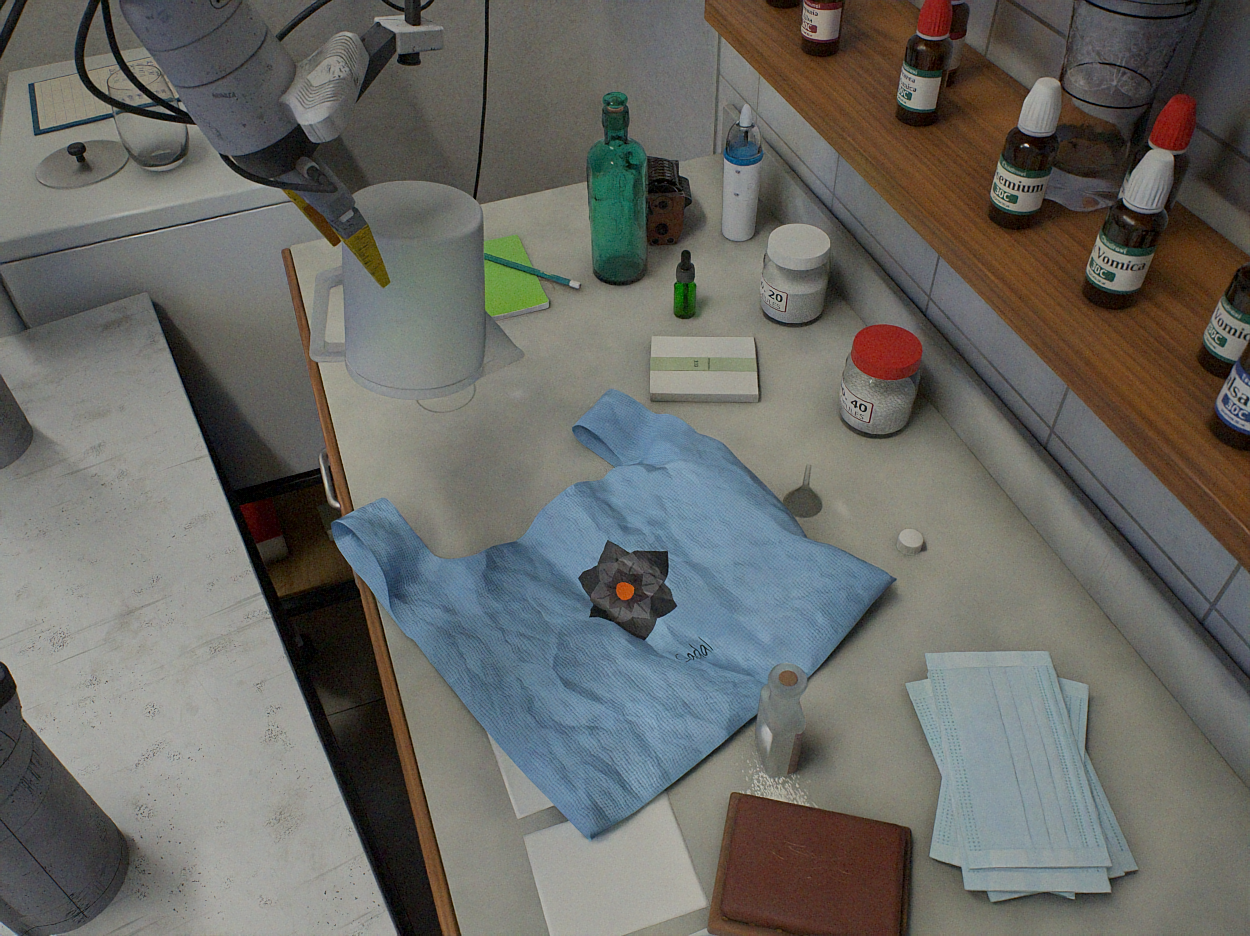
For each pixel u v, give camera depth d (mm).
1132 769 778
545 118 1942
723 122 1363
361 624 1925
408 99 1825
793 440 1025
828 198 1175
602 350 1124
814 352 1115
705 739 791
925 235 700
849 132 767
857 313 1153
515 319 1164
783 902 685
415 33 708
